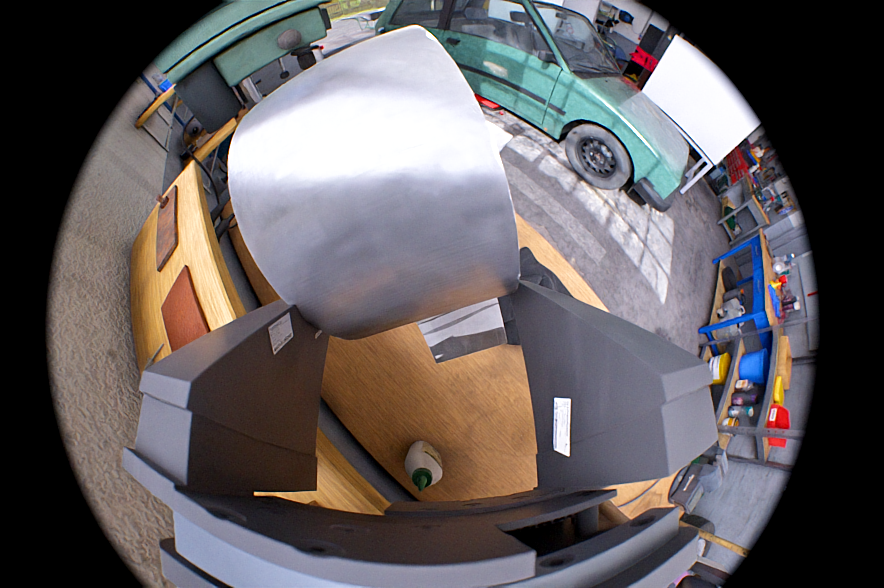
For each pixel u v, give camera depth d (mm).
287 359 70
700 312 1433
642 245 1541
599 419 51
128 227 134
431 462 379
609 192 1633
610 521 212
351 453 440
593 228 1554
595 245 1528
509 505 59
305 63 286
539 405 88
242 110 840
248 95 263
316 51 2634
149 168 200
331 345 515
